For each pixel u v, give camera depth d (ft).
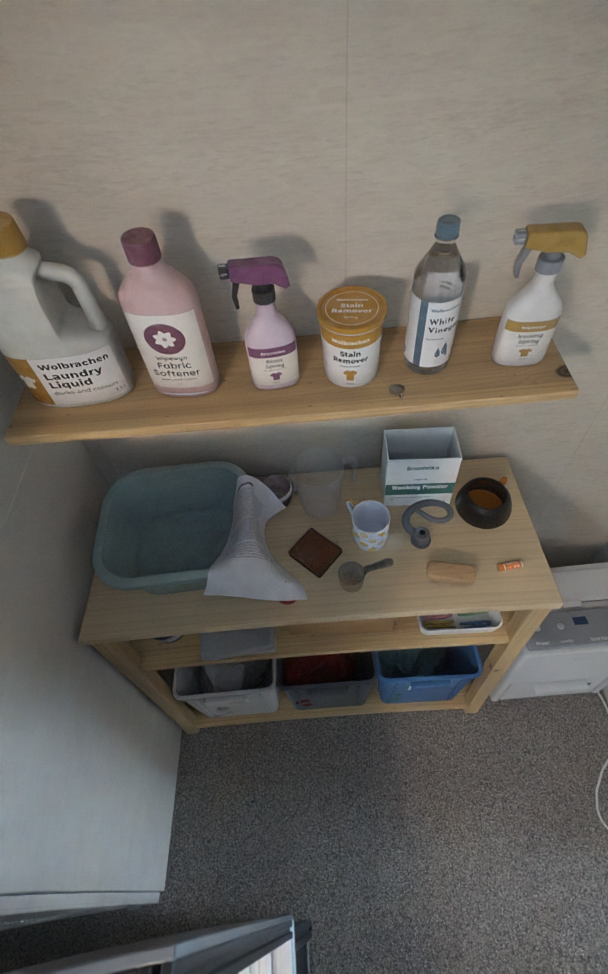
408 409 2.836
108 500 3.645
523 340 2.791
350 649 4.149
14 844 2.916
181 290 2.464
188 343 2.651
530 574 3.595
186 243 2.748
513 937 4.851
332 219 2.693
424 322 2.678
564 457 4.397
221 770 5.635
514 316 2.703
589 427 4.112
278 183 2.547
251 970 3.068
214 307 3.051
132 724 4.496
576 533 5.418
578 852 5.147
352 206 2.650
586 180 2.655
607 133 2.510
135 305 2.484
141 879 4.593
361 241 2.792
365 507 3.751
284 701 5.795
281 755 5.676
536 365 2.939
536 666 4.831
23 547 3.063
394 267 2.922
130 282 2.433
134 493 3.816
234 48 2.170
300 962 4.252
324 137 2.413
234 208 2.624
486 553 3.702
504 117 2.416
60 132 2.363
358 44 2.185
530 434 4.135
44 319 2.502
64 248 2.748
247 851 5.244
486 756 5.585
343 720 5.834
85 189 2.536
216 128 2.365
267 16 2.108
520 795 5.392
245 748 5.735
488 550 3.715
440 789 5.437
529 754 5.585
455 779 5.480
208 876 5.165
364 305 2.690
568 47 2.260
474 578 3.478
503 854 5.146
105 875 3.939
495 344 2.906
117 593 3.684
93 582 3.748
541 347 2.839
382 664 5.293
